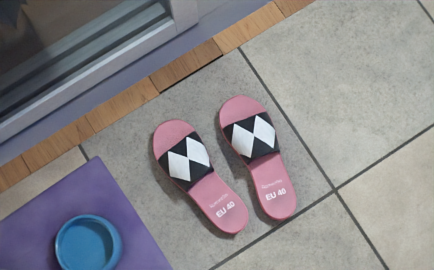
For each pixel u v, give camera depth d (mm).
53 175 1502
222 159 1498
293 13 1570
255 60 1546
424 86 1521
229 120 1494
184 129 1492
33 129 1523
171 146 1486
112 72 1528
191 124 1518
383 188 1473
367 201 1468
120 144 1513
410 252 1441
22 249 1466
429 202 1463
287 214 1441
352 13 1565
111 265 1424
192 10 1479
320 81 1531
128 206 1480
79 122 1528
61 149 1516
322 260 1444
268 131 1445
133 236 1465
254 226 1464
